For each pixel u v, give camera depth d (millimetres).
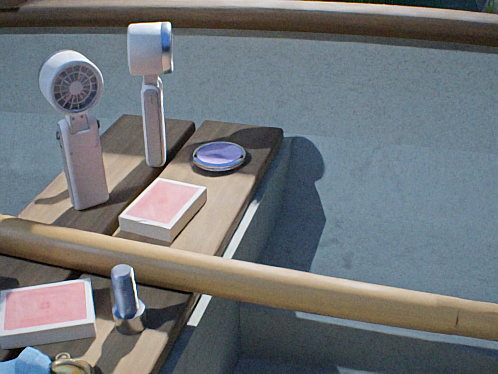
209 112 978
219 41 943
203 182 794
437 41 844
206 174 811
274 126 952
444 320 532
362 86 902
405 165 897
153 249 608
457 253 837
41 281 630
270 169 863
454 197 873
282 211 932
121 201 759
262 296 574
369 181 909
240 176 805
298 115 938
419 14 824
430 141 887
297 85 930
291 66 925
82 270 630
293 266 824
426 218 880
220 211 737
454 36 822
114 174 816
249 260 782
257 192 813
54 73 638
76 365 484
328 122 926
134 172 819
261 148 868
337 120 922
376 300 548
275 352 787
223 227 710
